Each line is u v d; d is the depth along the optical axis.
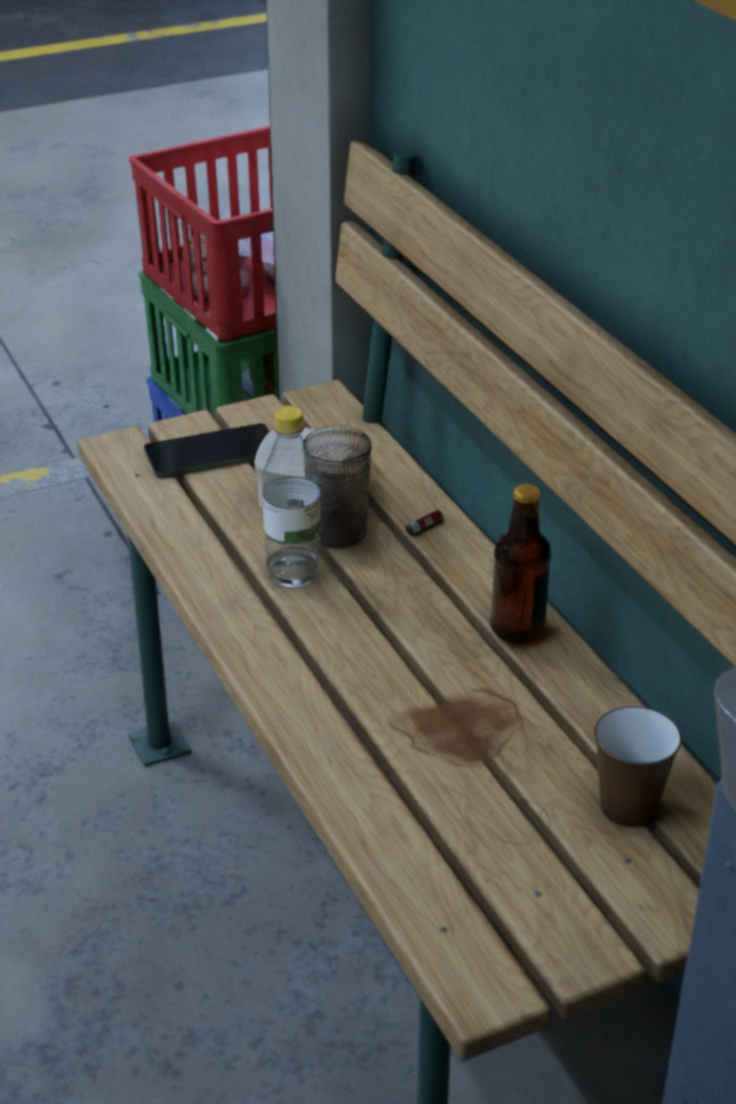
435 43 1.929
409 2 1.963
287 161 2.287
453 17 1.873
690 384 1.624
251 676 1.784
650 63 1.548
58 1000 1.994
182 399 2.718
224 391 2.564
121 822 2.243
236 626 1.855
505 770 1.666
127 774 2.320
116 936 2.078
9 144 4.242
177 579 1.928
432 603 1.891
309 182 2.233
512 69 1.783
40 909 2.114
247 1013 1.980
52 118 4.392
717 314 1.552
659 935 1.487
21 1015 1.975
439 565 1.952
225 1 5.234
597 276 1.732
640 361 1.647
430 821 1.610
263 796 2.285
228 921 2.099
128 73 4.681
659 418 1.610
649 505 1.647
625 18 1.566
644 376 1.624
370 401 2.201
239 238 2.428
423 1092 1.607
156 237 2.610
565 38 1.671
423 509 2.048
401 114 2.059
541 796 1.633
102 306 3.494
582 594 1.941
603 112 1.642
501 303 1.846
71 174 4.079
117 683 2.483
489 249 1.858
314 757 1.679
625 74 1.590
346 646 1.826
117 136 4.286
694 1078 1.237
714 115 1.479
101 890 2.141
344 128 2.138
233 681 1.778
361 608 1.884
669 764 1.553
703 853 1.570
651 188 1.599
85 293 3.544
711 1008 1.185
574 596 1.961
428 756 1.681
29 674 2.499
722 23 1.435
